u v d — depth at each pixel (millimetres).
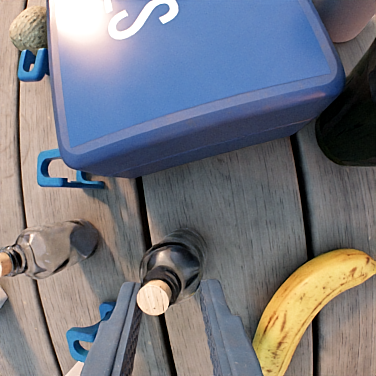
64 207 213
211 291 113
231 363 68
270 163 190
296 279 161
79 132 113
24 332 219
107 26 112
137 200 206
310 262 167
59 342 213
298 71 99
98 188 198
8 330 223
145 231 212
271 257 188
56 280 213
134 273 203
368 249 178
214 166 196
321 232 184
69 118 114
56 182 150
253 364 67
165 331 213
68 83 114
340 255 157
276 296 167
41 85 221
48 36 119
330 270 151
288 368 183
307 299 149
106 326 85
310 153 186
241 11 103
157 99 108
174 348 197
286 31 100
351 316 178
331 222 183
